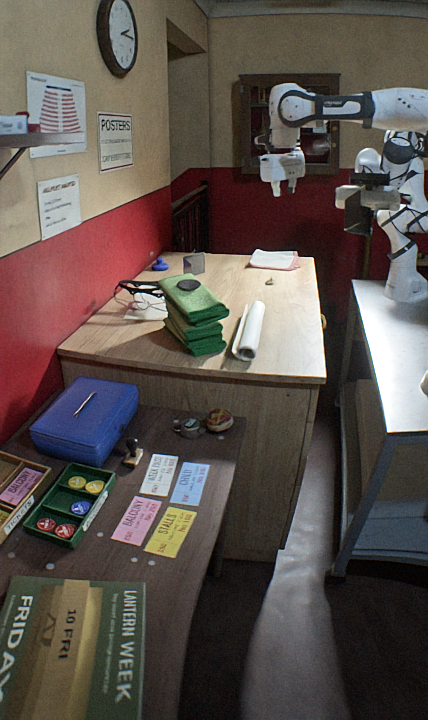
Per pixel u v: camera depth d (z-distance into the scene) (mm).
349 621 851
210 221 3166
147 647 385
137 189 1685
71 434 786
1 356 866
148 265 1832
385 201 1185
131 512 655
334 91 2623
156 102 1884
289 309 1316
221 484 732
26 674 355
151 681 359
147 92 1764
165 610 430
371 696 748
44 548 539
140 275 1696
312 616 869
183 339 1077
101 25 1269
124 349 1091
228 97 3004
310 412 953
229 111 3021
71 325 1182
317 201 2972
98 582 459
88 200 1281
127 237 1594
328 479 1506
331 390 2205
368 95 946
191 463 801
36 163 1006
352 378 2301
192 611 430
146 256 1805
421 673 779
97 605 419
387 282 1634
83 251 1255
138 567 515
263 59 2891
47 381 1046
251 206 3103
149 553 550
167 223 2095
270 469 1011
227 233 3186
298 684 756
